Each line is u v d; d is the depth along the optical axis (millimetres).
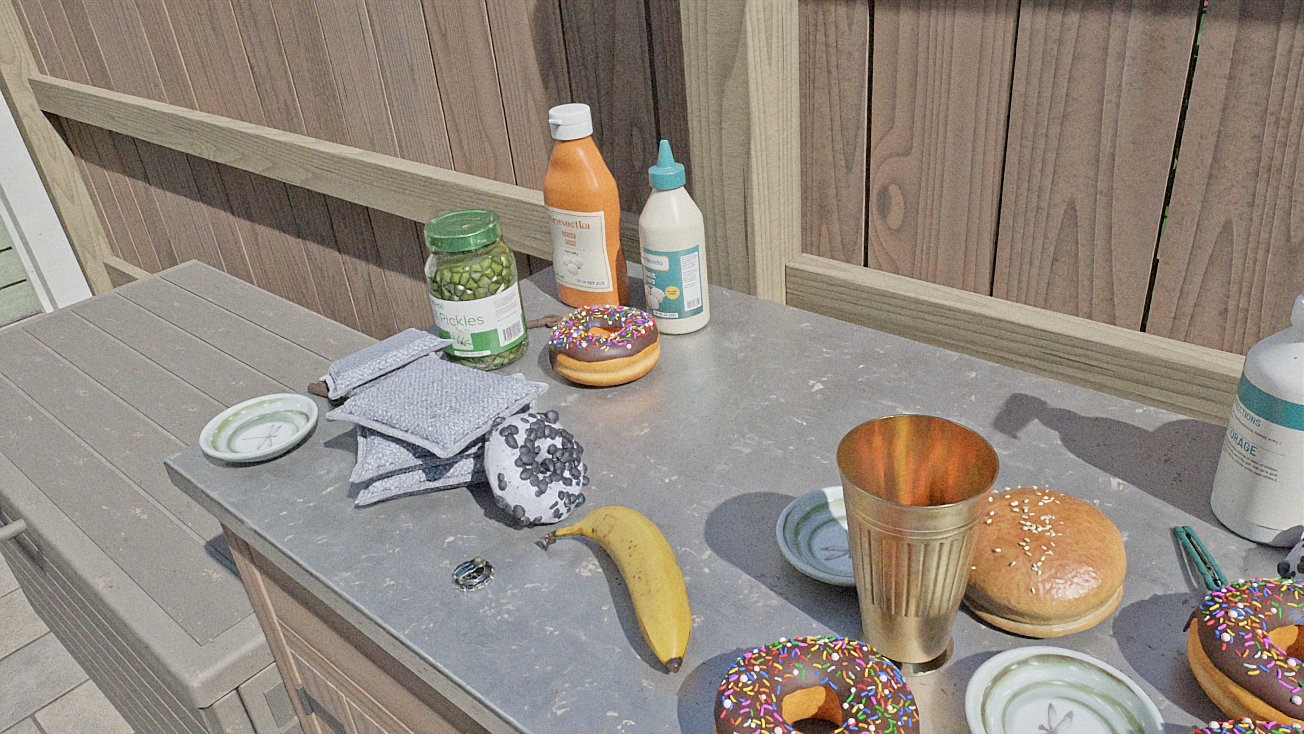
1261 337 807
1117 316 882
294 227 1953
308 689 901
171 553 1134
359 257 1821
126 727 1654
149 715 1363
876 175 989
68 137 2655
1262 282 788
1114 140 817
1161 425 724
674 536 659
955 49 876
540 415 687
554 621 598
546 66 1249
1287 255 767
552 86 1258
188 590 1073
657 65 1122
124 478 1290
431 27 1373
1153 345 848
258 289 1826
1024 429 735
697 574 624
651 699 538
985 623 566
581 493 686
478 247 833
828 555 617
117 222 2695
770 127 979
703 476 717
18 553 1613
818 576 581
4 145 2429
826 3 941
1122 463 688
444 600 623
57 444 1378
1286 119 728
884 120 956
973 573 555
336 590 644
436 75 1421
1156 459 688
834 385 814
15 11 2500
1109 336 868
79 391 1516
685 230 866
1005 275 939
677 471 725
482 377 731
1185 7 740
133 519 1201
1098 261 871
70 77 2444
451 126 1444
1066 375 900
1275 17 705
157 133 2118
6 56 2507
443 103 1433
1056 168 860
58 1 2276
